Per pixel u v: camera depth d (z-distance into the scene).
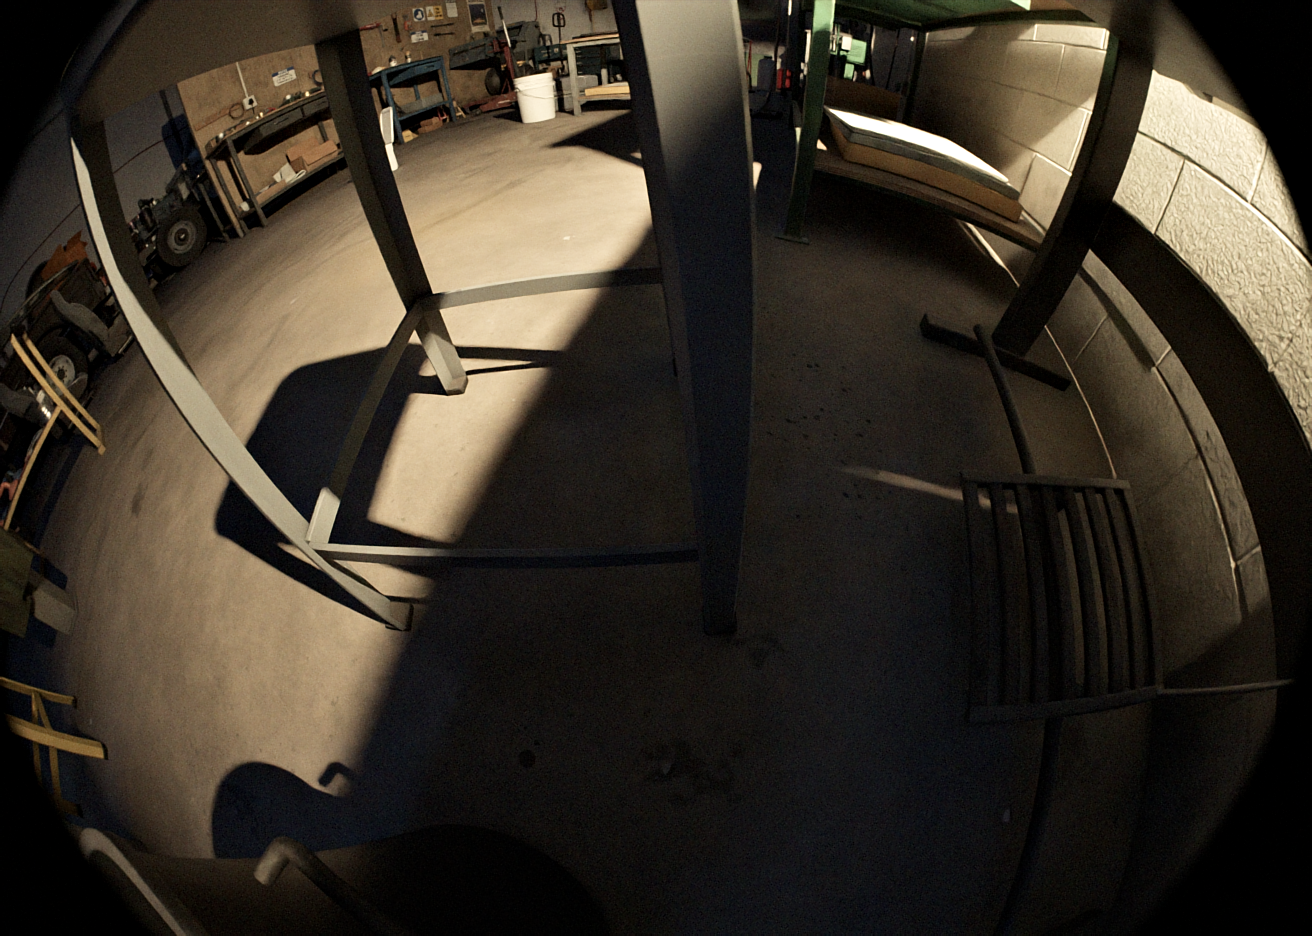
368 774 0.260
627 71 0.230
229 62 0.067
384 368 0.352
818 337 0.606
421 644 0.352
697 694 0.324
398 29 2.229
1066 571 0.247
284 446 0.523
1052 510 0.289
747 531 0.420
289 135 1.946
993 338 0.559
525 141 1.726
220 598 0.355
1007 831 0.170
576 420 0.520
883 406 0.516
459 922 0.094
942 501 0.422
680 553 0.231
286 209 2.091
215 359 0.756
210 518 0.436
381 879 0.100
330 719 0.289
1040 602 0.246
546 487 0.462
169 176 2.326
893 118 1.286
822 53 0.463
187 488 0.475
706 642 0.354
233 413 0.592
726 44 0.057
